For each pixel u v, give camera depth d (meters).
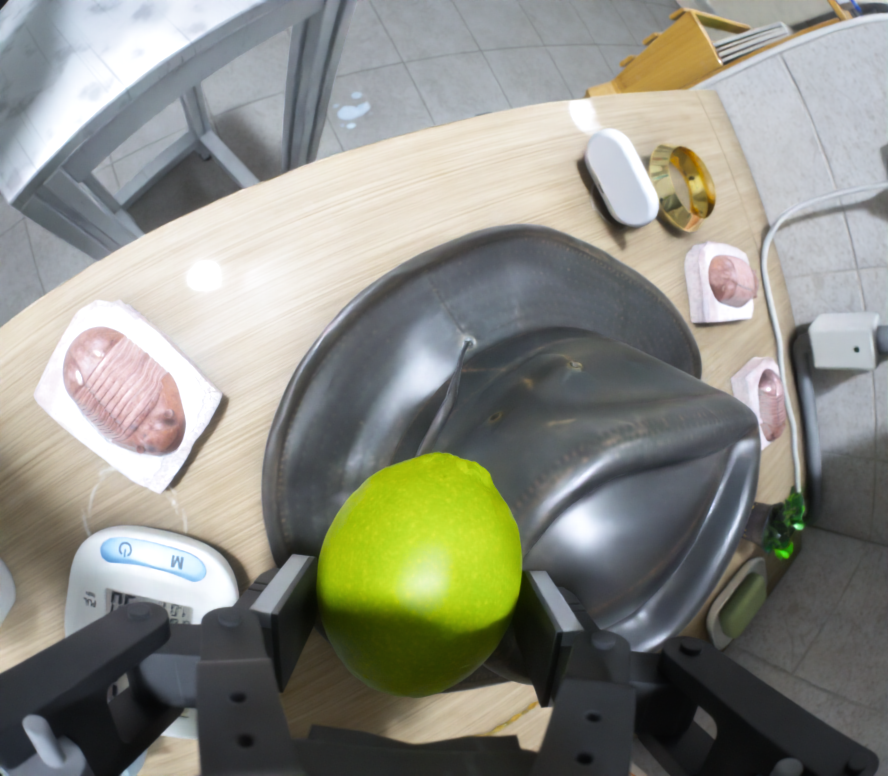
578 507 0.172
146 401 0.178
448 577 0.092
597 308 0.289
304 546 0.236
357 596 0.092
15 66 0.134
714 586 0.188
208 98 0.928
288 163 0.594
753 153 0.387
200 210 0.210
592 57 1.396
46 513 0.181
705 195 0.343
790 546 0.342
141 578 0.175
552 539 0.171
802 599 0.429
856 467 0.424
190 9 0.187
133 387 0.175
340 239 0.242
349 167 0.240
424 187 0.259
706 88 0.390
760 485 0.424
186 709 0.175
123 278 0.196
